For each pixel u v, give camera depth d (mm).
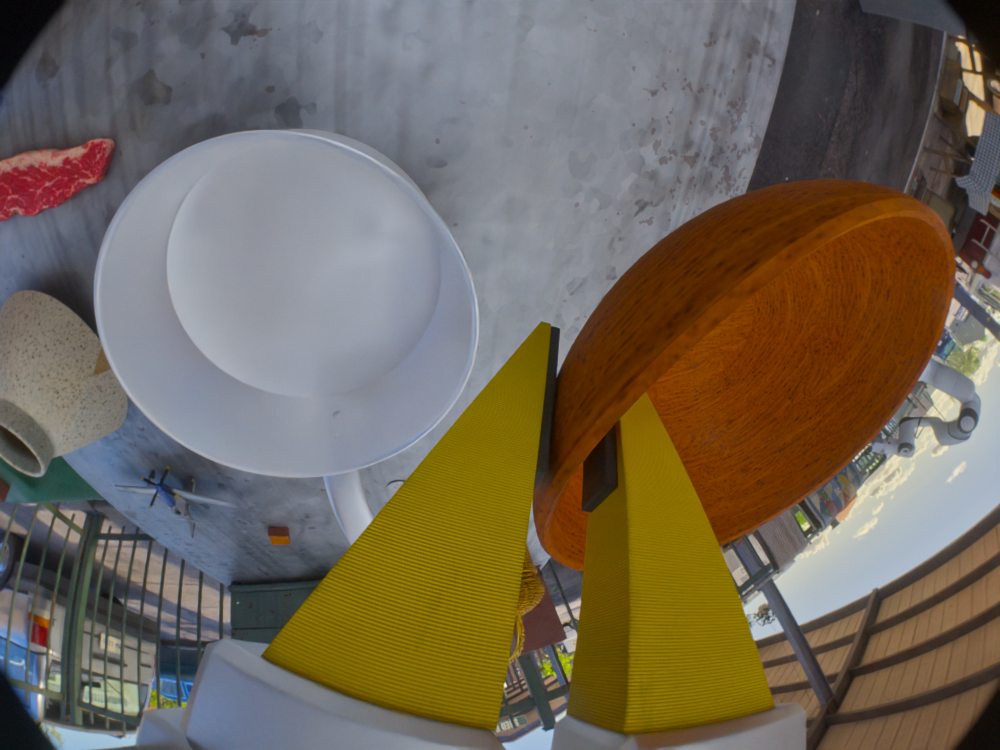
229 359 200
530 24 126
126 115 76
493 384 50
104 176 88
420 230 193
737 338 96
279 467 197
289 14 86
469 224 206
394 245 195
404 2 102
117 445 202
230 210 141
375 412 239
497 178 190
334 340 225
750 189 1128
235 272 166
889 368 63
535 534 651
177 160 71
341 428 233
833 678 2950
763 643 6445
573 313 285
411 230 191
